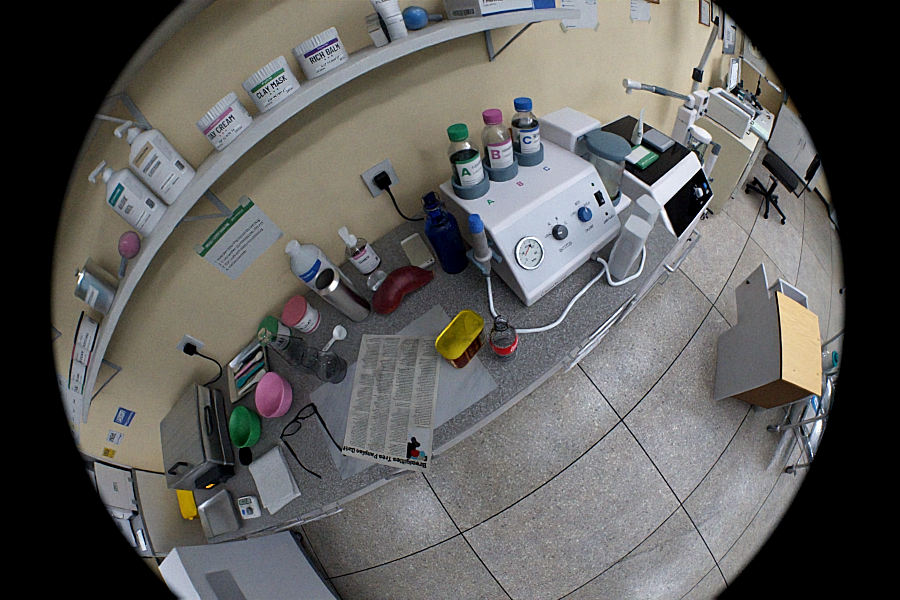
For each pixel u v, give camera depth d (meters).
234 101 0.259
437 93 0.554
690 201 0.631
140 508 0.510
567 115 0.549
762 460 0.620
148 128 0.217
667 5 0.425
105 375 0.382
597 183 0.522
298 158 0.500
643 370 1.168
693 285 1.258
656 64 0.738
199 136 0.319
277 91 0.282
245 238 0.547
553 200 0.508
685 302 1.236
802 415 0.437
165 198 0.276
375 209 0.730
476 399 0.520
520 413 1.264
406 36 0.316
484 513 1.065
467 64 0.519
